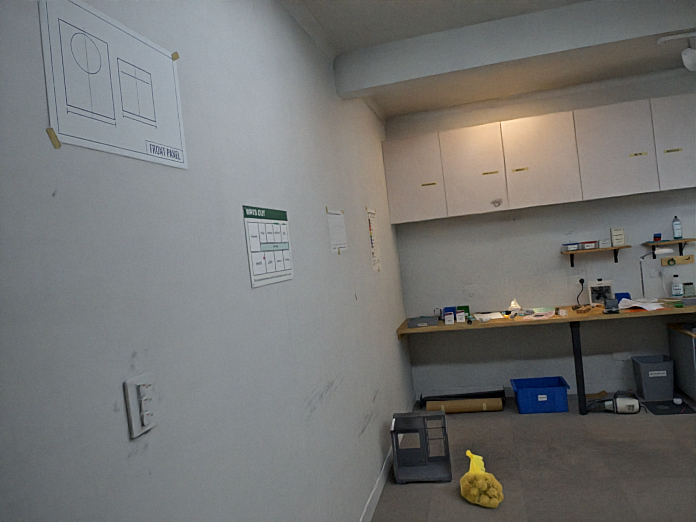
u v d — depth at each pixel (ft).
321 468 6.324
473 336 13.910
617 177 11.963
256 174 5.361
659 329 12.675
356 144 10.387
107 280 3.039
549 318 11.677
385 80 8.913
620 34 7.893
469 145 12.832
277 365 5.363
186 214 3.969
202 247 4.151
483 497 8.162
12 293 2.392
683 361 11.595
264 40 5.980
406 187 13.301
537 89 12.863
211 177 4.417
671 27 7.694
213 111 4.573
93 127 3.046
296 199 6.498
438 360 14.191
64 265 2.726
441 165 13.039
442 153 13.018
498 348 13.749
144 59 3.619
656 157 11.727
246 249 4.942
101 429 2.854
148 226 3.485
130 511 2.997
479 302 13.827
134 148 3.414
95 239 2.977
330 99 8.719
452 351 14.078
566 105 13.017
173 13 4.066
